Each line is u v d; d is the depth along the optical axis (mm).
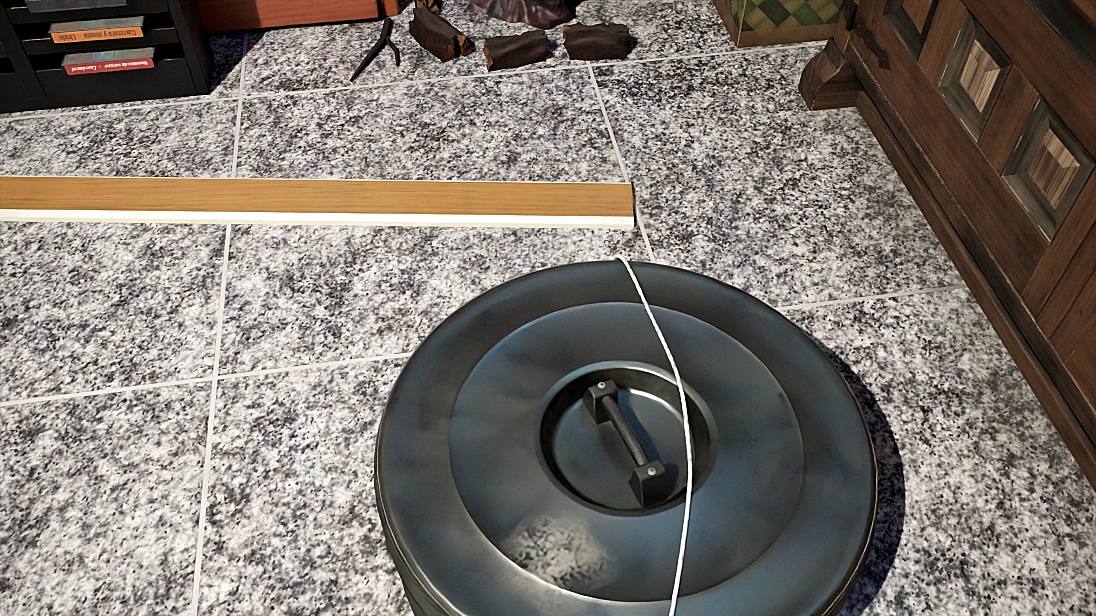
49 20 1110
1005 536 806
